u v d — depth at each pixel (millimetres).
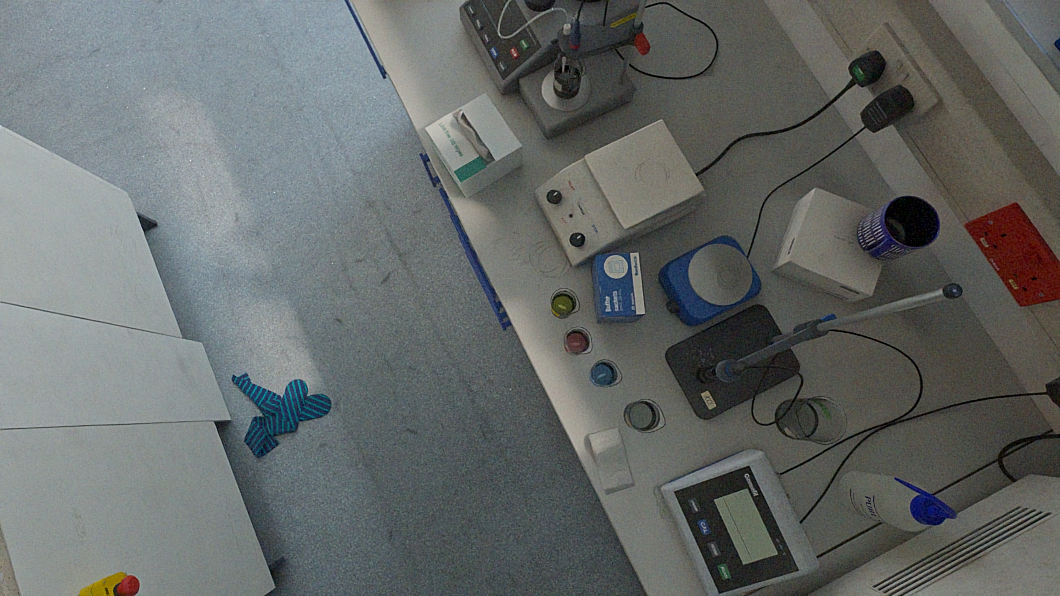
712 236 999
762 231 998
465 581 1738
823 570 888
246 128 2059
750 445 928
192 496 1480
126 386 1436
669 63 1067
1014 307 884
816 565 823
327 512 1789
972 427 923
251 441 1830
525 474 1794
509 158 978
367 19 1105
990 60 748
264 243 1970
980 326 955
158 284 1812
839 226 924
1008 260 786
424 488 1795
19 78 2126
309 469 1816
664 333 968
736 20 1081
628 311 891
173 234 1987
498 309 1203
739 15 1083
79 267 1477
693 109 1048
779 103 1045
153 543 1273
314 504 1795
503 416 1831
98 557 1117
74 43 2149
